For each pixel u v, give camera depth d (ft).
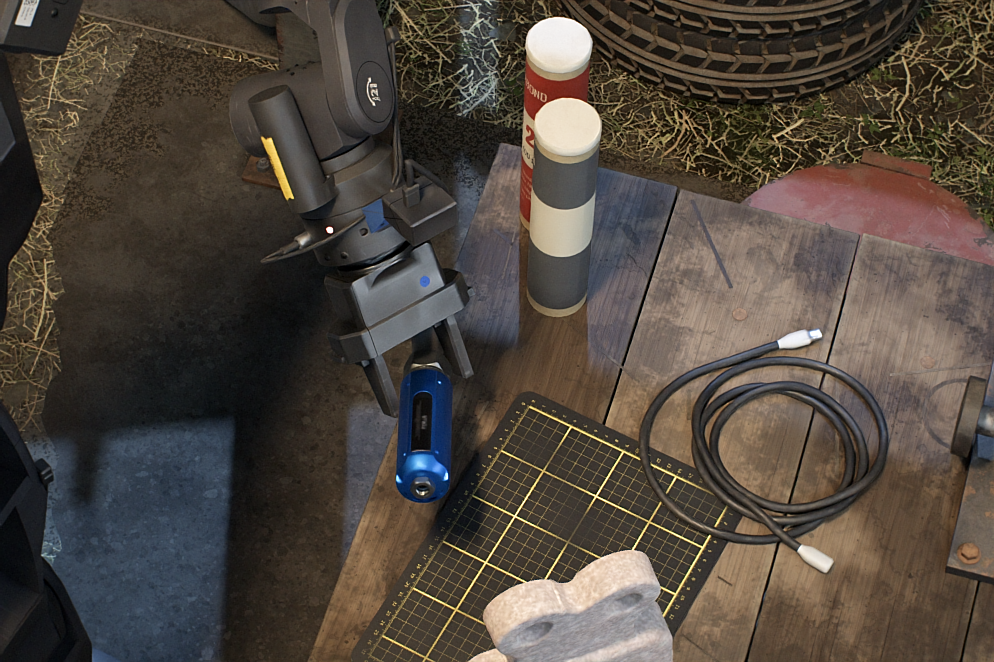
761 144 11.491
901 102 11.641
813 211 9.465
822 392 7.388
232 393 10.705
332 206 6.722
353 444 10.586
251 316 10.915
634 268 7.652
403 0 11.899
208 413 10.650
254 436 10.595
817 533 7.179
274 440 10.587
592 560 7.105
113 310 10.916
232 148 11.394
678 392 7.422
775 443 7.336
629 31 11.394
